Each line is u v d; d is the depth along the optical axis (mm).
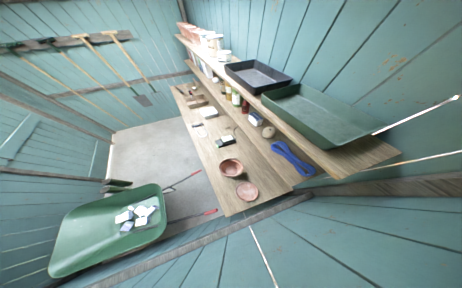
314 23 354
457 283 124
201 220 1445
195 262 418
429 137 268
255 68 665
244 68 666
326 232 299
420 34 223
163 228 982
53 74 1402
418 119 270
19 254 876
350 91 354
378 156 310
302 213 491
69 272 844
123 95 1874
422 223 216
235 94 798
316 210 466
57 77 1437
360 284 157
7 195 949
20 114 1261
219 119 1394
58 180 1279
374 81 302
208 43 753
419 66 239
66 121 1664
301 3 360
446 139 250
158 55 1581
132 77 1701
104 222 1155
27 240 934
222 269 315
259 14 504
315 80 428
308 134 336
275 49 515
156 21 1312
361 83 325
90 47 1252
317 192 649
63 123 1591
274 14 448
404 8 225
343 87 365
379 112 321
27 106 1307
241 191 877
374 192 386
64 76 1450
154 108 2271
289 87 457
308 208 523
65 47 1256
